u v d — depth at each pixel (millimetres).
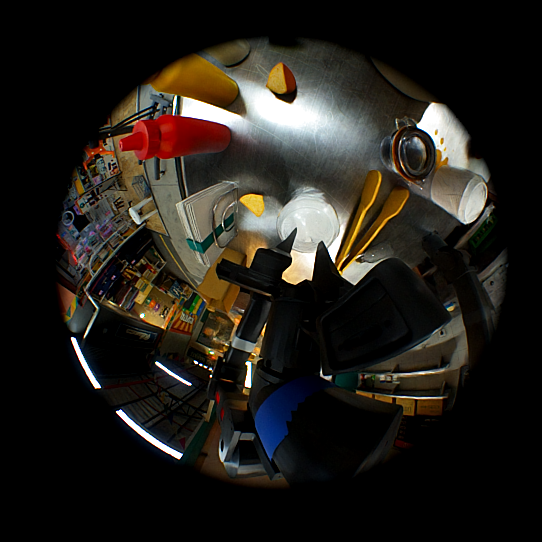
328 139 112
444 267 98
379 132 74
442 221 111
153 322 2873
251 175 182
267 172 174
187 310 4525
